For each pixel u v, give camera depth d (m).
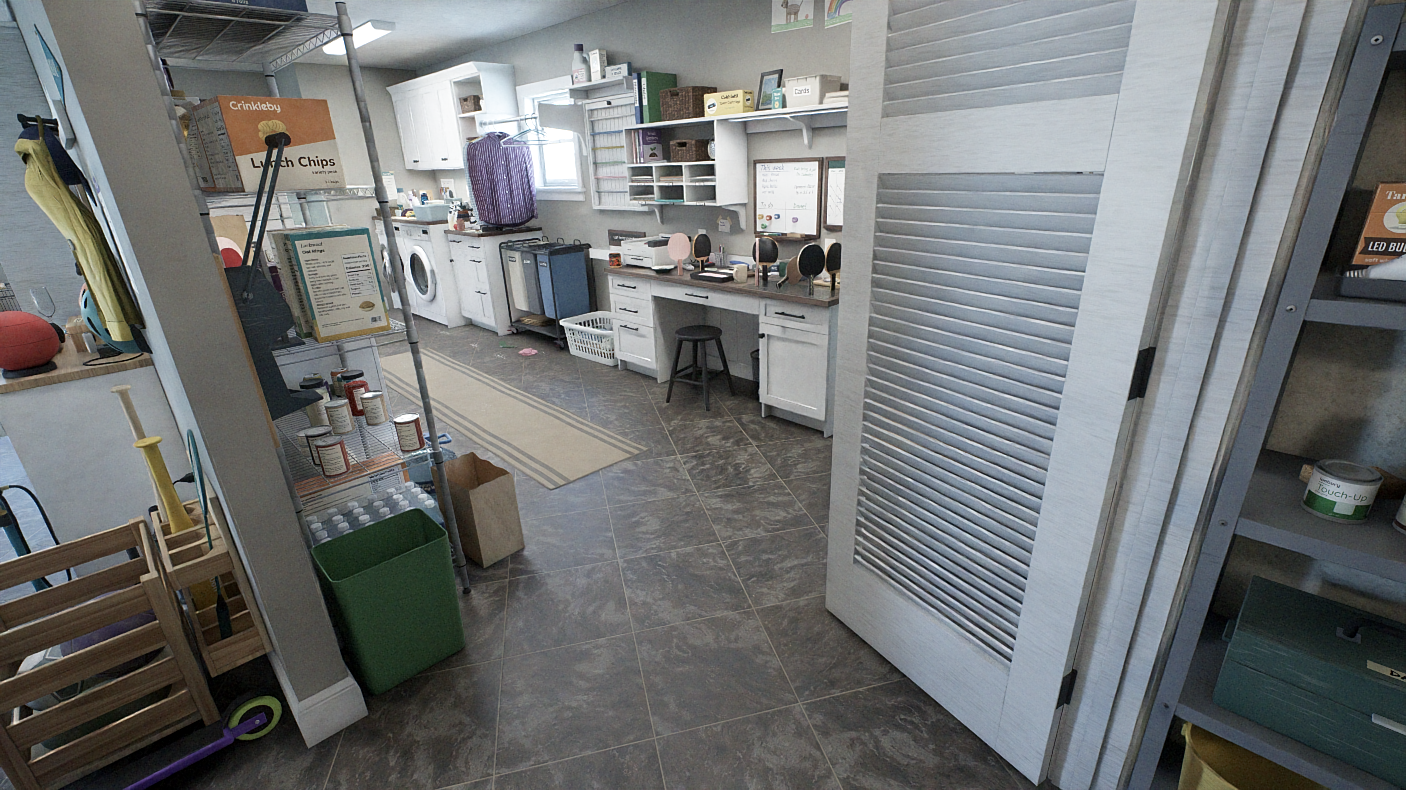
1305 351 1.091
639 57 4.211
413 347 1.896
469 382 4.447
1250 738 1.028
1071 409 1.197
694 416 3.709
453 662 1.923
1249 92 0.915
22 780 1.469
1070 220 1.131
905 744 1.599
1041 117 1.128
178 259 1.245
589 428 3.587
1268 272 0.956
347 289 1.767
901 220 1.462
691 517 2.657
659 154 4.208
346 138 6.314
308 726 1.639
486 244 5.375
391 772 1.578
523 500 2.846
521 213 5.370
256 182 1.566
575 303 5.189
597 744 1.632
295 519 1.511
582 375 4.514
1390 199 0.887
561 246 5.205
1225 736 1.054
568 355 5.005
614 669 1.873
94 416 2.298
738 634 1.991
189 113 1.836
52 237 2.739
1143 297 1.047
